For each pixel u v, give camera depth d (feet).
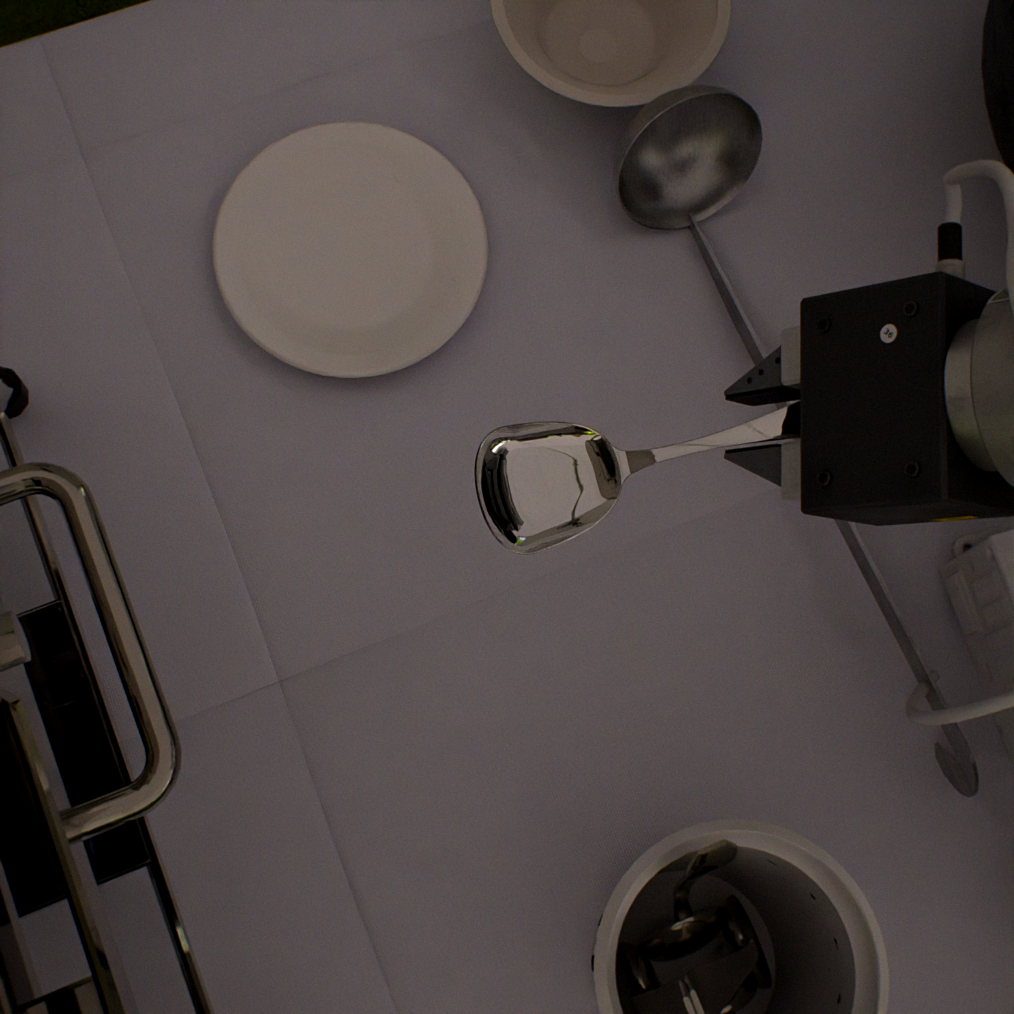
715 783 2.604
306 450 2.704
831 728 2.639
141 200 2.801
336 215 2.792
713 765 2.612
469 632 2.642
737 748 2.621
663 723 2.624
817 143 2.911
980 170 1.947
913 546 2.728
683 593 2.682
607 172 2.871
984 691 2.664
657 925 2.522
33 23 5.630
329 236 2.782
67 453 2.677
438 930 2.519
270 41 2.895
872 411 2.002
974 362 1.870
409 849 2.547
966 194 2.903
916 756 2.636
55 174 2.803
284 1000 2.478
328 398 2.730
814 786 2.613
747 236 2.856
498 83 2.902
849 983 2.174
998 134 2.710
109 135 2.828
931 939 2.563
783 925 2.440
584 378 2.768
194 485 2.677
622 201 2.773
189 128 2.842
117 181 2.807
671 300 2.815
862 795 2.614
